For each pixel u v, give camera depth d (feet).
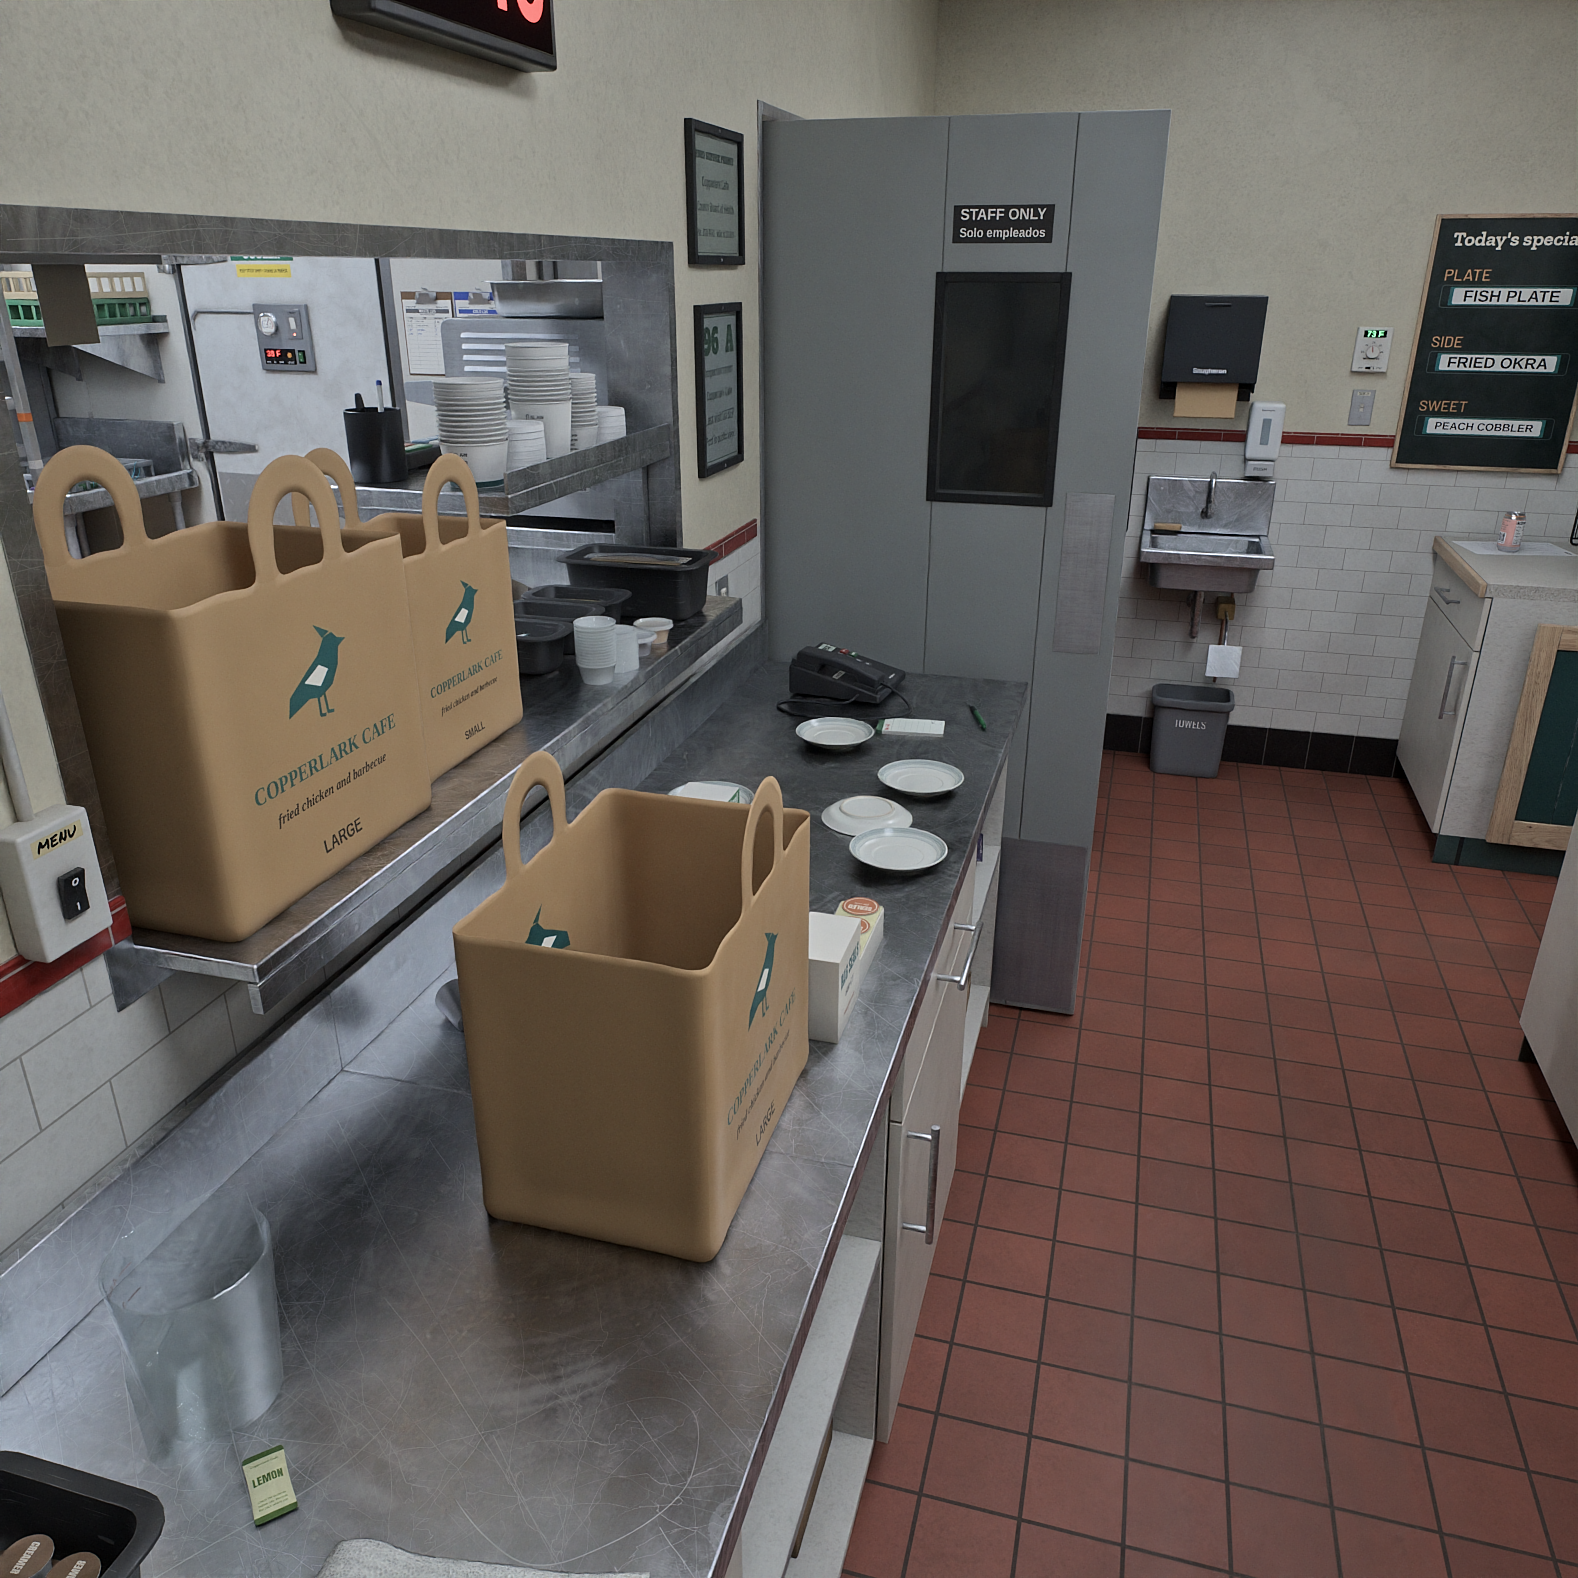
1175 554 13.635
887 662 9.506
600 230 6.162
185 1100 3.985
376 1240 3.807
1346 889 12.404
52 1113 3.474
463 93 4.876
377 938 4.945
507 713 5.391
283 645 3.749
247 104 3.769
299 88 3.980
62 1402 3.262
